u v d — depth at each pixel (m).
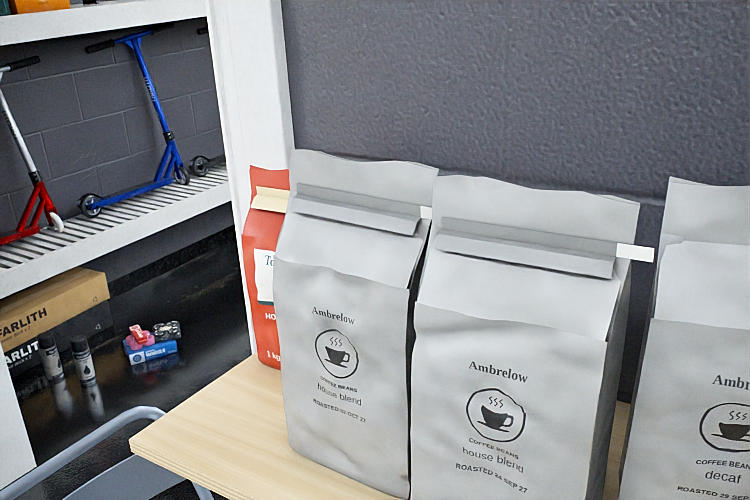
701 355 0.509
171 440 0.761
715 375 0.509
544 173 0.742
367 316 0.602
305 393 0.688
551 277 0.514
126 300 3.652
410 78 0.789
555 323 0.508
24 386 2.955
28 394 2.899
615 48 0.660
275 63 0.859
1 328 2.925
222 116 0.939
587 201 0.493
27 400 2.859
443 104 0.778
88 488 1.034
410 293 0.591
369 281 0.598
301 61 0.862
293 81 0.880
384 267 0.590
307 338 0.654
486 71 0.737
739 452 0.529
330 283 0.625
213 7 0.890
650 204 0.694
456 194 0.545
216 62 0.911
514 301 0.520
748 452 0.526
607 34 0.660
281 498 0.673
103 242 3.171
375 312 0.595
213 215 4.187
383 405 0.629
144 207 3.484
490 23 0.717
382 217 0.597
